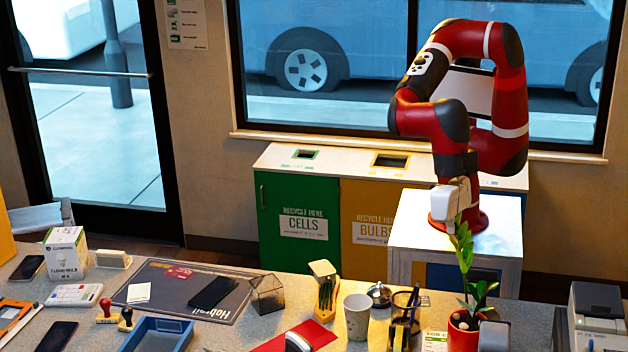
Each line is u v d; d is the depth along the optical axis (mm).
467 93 2262
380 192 3305
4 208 2284
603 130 3306
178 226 4121
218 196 3925
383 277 3502
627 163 3294
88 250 2375
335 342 1914
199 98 3693
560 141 3396
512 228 2433
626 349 1604
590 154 3362
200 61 3601
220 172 3855
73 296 2107
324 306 2030
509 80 1970
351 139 3603
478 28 1944
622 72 3127
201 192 3941
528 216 3528
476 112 2269
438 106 1672
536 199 3479
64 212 2937
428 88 1830
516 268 2295
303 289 2139
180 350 1865
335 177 3333
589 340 1590
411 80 1816
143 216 4175
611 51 3149
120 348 1838
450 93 2296
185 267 2260
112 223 4254
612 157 3299
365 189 3318
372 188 3307
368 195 3327
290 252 3573
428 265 3411
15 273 2243
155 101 3823
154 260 2302
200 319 2016
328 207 3408
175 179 3983
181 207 4018
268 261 3630
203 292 2117
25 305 2064
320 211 3427
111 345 1928
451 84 2281
